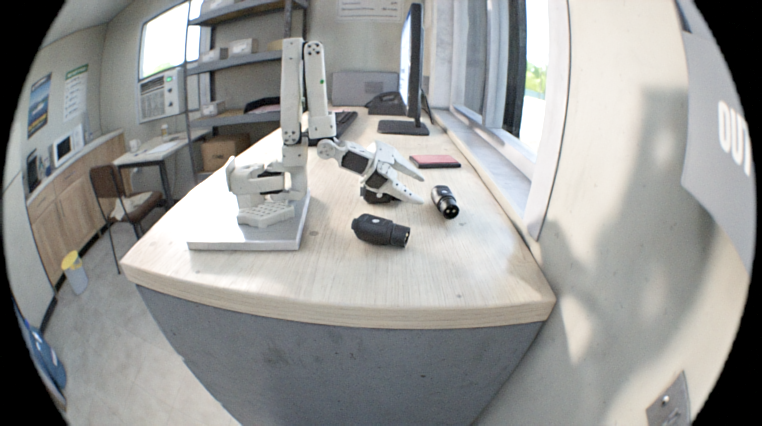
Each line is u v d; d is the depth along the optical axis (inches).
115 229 74.56
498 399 15.40
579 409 7.02
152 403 27.16
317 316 11.85
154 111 69.33
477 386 14.86
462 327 11.97
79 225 53.20
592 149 9.18
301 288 12.08
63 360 16.31
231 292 11.56
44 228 29.77
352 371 13.94
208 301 12.04
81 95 51.80
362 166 15.45
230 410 20.44
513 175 23.38
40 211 27.05
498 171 24.02
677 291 3.84
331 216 17.77
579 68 9.11
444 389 14.89
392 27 64.49
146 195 60.17
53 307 27.05
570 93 10.31
